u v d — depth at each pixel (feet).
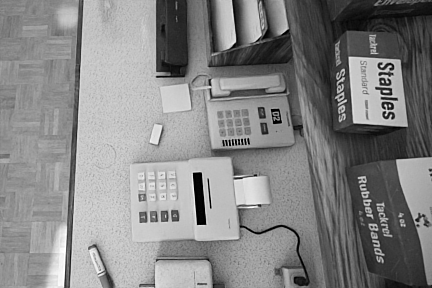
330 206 0.846
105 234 2.347
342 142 0.888
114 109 2.597
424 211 0.694
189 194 2.283
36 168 5.044
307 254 2.244
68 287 2.265
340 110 0.866
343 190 0.855
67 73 5.448
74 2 5.811
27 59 5.555
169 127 2.535
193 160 2.256
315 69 0.949
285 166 2.411
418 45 0.952
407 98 0.912
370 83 0.827
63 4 5.812
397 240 0.690
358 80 0.830
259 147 2.383
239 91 2.460
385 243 0.728
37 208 4.880
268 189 2.033
